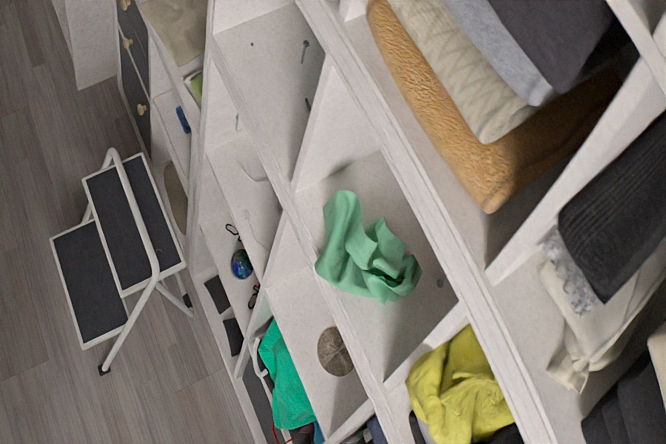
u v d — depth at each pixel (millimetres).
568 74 468
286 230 1268
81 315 1985
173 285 2271
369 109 804
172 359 2146
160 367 2134
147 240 1764
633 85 391
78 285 2031
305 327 1435
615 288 470
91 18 2413
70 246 2096
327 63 898
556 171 706
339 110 995
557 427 562
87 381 2118
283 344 1563
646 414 446
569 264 544
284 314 1452
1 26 2862
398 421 952
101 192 1917
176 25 1842
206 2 1859
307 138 1035
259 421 1988
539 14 486
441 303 1040
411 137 737
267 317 1674
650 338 457
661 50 353
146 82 2143
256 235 1548
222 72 1337
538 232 548
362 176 1163
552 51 476
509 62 559
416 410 844
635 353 585
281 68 1284
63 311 2237
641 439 441
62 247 2095
